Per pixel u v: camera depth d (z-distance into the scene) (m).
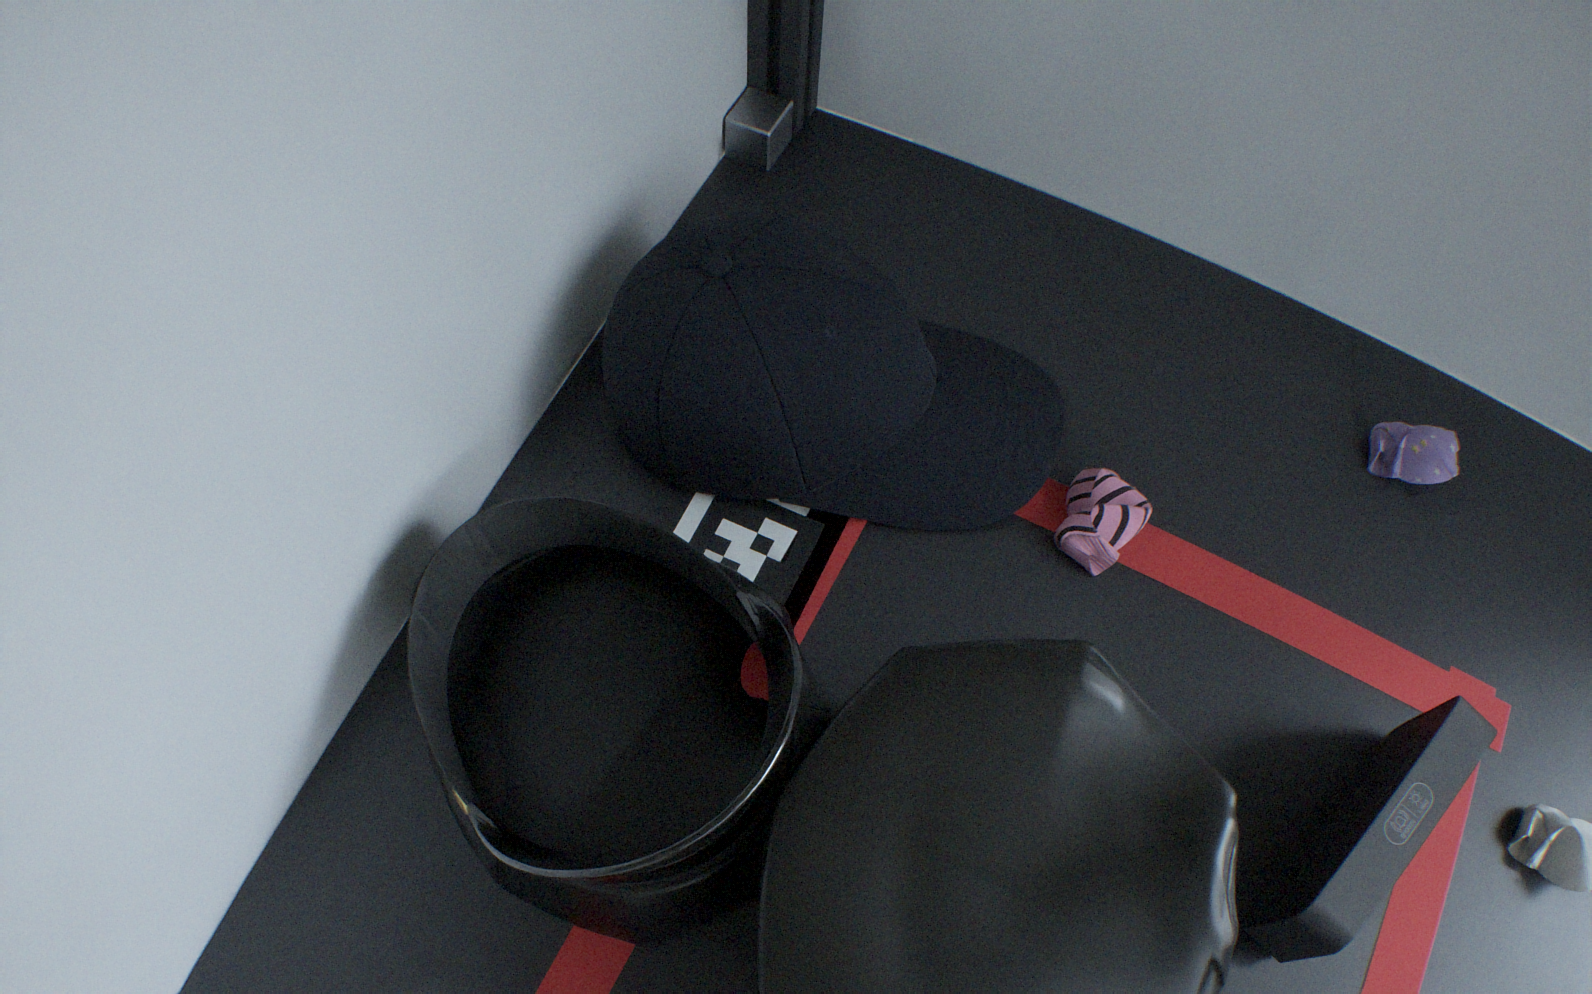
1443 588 0.599
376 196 0.406
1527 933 0.531
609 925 0.524
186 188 0.315
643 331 0.545
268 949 0.548
